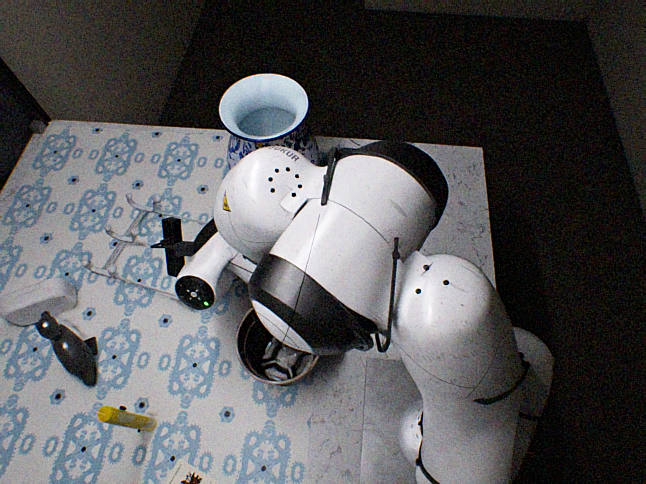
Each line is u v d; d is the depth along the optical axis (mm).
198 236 720
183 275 689
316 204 369
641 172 2080
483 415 411
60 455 839
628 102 2225
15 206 1121
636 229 2005
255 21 2762
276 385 902
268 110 1008
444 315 335
